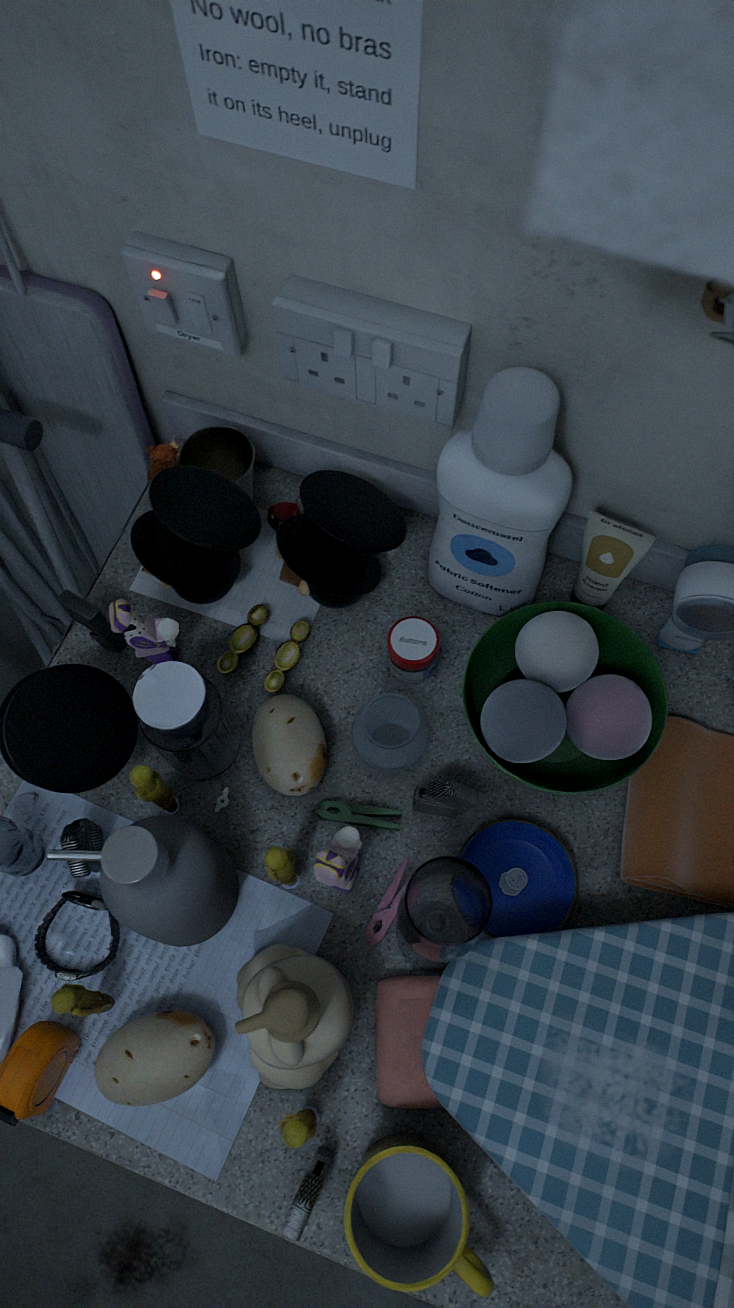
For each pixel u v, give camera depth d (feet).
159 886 1.991
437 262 1.968
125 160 2.028
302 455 2.805
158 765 2.553
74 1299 4.528
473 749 2.560
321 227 1.997
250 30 1.632
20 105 1.994
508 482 2.107
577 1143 1.917
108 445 3.007
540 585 2.760
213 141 1.892
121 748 2.280
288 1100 2.217
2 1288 4.550
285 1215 2.123
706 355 1.931
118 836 1.872
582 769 2.489
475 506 2.212
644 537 2.330
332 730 2.587
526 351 2.113
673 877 2.299
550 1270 2.074
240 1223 4.647
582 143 0.554
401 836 2.466
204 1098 2.219
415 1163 2.141
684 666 2.650
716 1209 1.867
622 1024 2.006
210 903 2.097
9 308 2.547
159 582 2.779
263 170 1.913
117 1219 4.660
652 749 2.334
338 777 2.533
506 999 2.029
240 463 2.815
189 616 2.734
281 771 2.364
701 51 0.483
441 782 2.275
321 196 1.920
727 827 2.426
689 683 2.629
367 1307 4.500
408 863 2.438
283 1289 4.534
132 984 2.324
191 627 2.719
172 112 1.863
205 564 2.488
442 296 2.052
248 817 2.492
